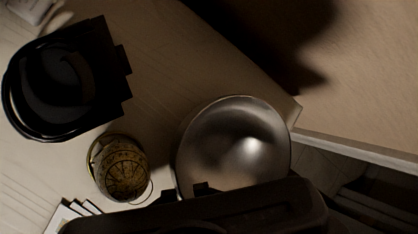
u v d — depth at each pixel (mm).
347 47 243
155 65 293
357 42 227
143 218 215
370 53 229
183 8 296
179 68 304
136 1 276
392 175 1453
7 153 243
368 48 224
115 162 226
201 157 314
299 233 173
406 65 208
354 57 250
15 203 250
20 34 234
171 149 263
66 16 250
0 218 244
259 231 177
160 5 286
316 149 1410
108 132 280
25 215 256
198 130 306
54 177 265
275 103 359
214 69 320
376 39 207
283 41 303
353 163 1550
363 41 221
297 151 1359
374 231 1187
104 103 274
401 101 259
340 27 224
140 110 293
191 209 218
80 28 209
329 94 351
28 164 253
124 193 223
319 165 1434
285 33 286
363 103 315
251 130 324
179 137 252
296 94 415
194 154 309
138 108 292
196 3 332
